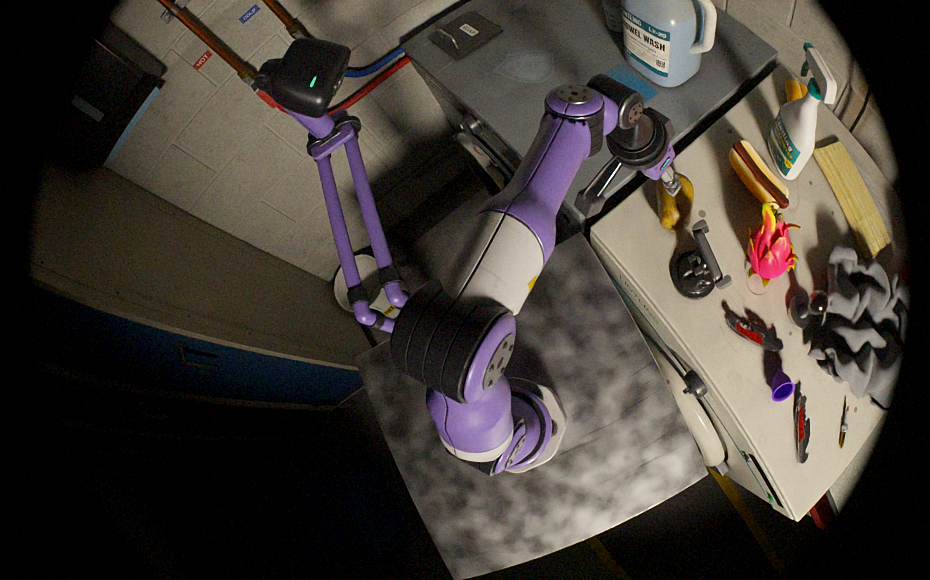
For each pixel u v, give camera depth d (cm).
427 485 63.6
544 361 64.1
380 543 132.9
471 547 57.8
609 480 55.0
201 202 103.6
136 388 75.7
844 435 38.6
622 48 74.2
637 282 61.3
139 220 77.2
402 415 68.7
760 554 98.1
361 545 125.1
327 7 81.6
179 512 196.8
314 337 131.3
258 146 103.4
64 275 44.5
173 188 92.7
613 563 121.9
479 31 86.8
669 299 58.6
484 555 56.7
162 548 160.1
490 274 23.8
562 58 78.0
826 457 39.9
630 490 53.3
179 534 185.8
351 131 47.2
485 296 23.4
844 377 38.0
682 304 57.7
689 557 111.6
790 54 64.2
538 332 65.7
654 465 53.3
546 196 26.6
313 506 135.6
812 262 50.6
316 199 134.6
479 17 88.6
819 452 40.9
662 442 54.1
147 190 86.2
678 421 54.2
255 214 122.0
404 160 145.3
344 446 173.1
